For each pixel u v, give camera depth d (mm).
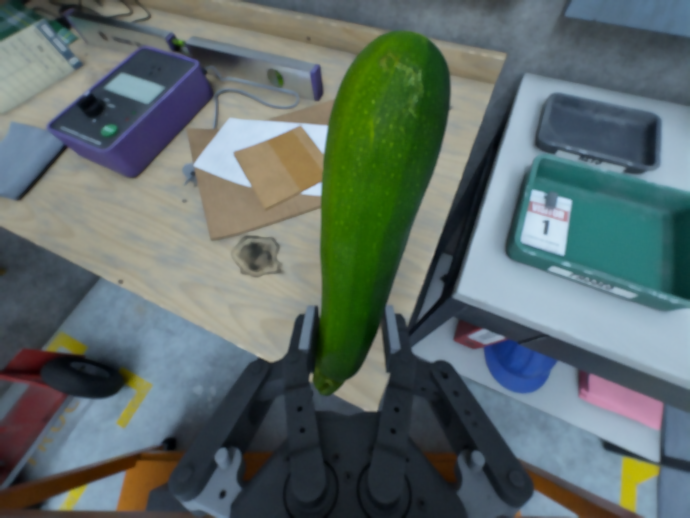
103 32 600
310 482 97
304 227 422
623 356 313
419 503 98
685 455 999
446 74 104
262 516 97
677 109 452
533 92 484
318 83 506
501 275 355
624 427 868
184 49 567
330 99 533
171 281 397
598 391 865
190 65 502
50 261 1191
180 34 647
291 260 401
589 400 881
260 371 143
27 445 1090
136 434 1122
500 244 373
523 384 914
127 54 626
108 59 622
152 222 440
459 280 361
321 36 583
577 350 383
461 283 354
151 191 465
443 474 842
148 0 684
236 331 364
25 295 1154
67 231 441
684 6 335
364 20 546
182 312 378
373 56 100
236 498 103
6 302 1105
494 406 1098
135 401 1172
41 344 1274
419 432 1076
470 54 500
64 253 425
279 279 390
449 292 428
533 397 913
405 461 102
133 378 1209
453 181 442
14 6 726
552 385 924
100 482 1064
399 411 119
